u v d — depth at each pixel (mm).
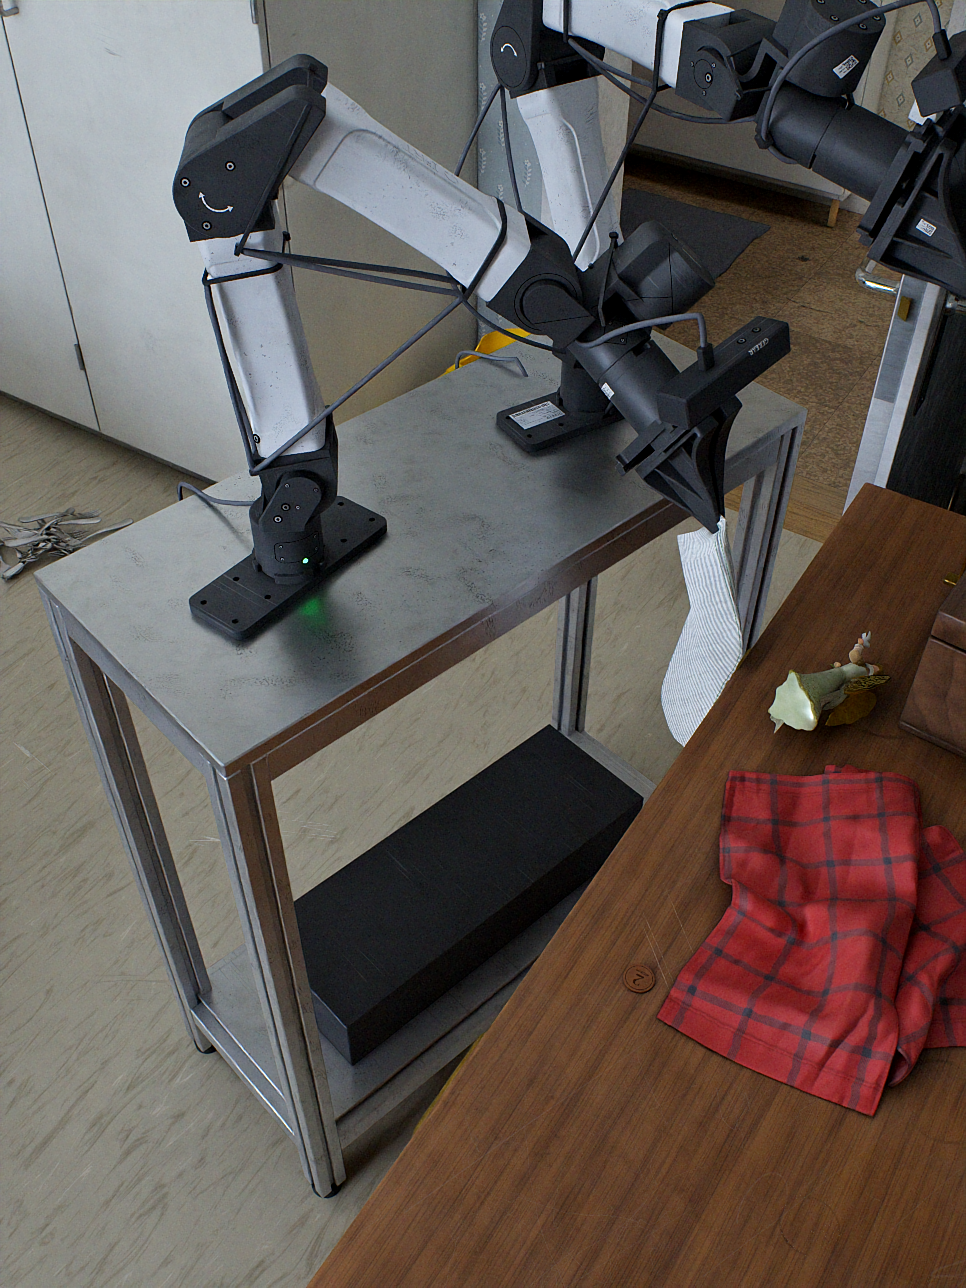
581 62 1128
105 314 2417
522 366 1371
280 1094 1536
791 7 867
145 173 2114
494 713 2207
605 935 881
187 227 864
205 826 2021
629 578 2475
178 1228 1553
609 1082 800
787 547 2549
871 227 913
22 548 2533
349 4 1943
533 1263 717
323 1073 1370
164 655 1049
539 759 1801
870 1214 737
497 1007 1635
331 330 2253
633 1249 723
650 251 922
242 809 1008
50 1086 1690
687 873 920
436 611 1091
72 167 2207
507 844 1690
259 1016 1610
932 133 870
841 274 3422
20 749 2137
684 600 2428
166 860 1426
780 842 934
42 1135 1639
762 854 913
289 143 815
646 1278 710
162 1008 1780
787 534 2580
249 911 1118
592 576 1203
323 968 1549
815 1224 733
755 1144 769
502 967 1666
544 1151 766
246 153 818
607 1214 738
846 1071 798
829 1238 727
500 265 904
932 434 1602
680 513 1259
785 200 3770
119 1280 1505
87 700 1207
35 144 2225
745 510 1422
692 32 935
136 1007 1781
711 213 3672
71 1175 1600
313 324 2199
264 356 952
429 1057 1582
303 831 2015
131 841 1370
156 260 2236
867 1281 708
